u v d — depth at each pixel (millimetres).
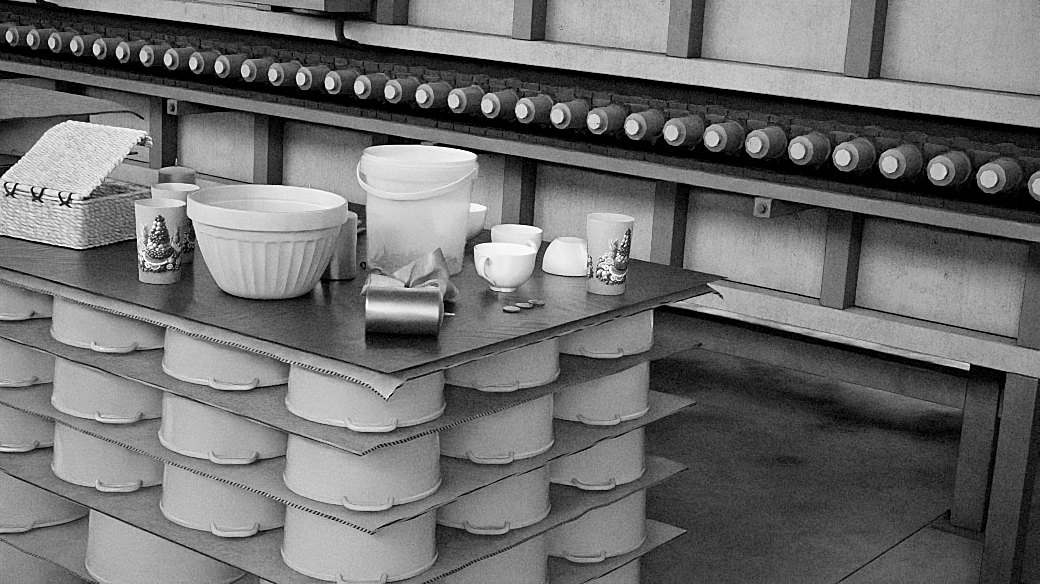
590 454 2769
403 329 2300
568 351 2727
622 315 2601
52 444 2812
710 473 4150
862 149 3169
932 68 3445
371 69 4076
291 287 2471
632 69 3826
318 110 4094
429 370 2203
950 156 3056
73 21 5149
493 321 2433
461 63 4219
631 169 3537
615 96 3561
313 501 2301
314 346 2230
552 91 3659
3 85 3776
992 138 3389
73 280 2528
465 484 2410
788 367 4060
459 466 2488
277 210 2622
